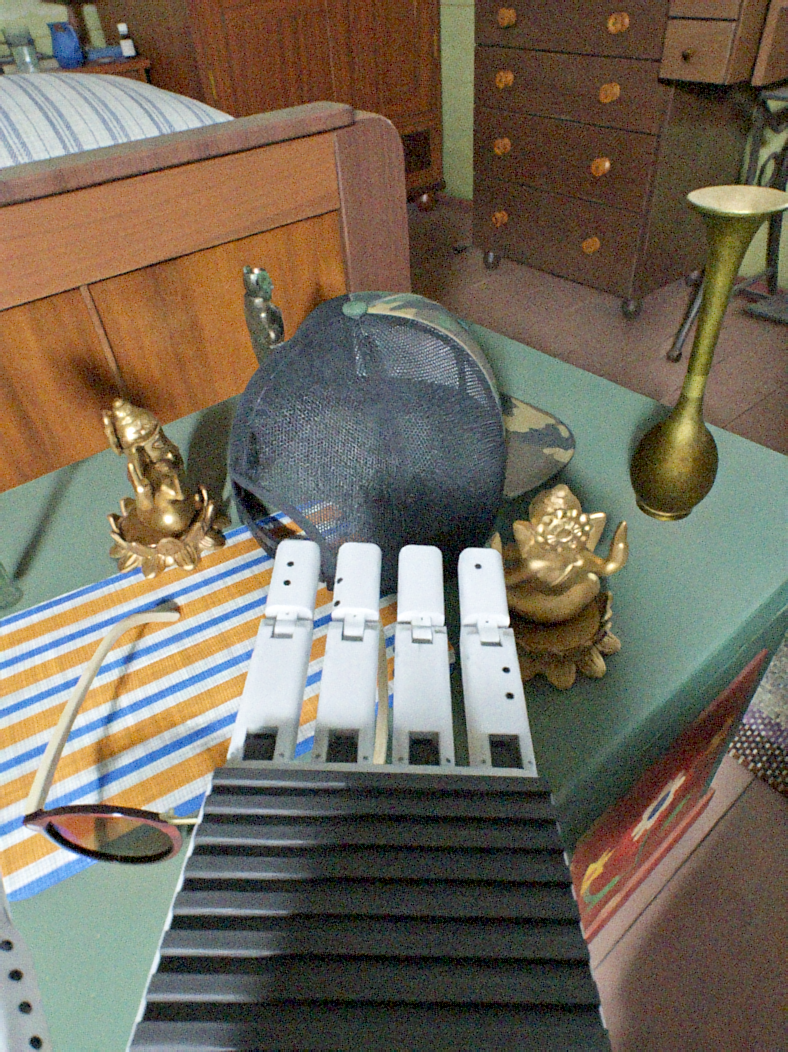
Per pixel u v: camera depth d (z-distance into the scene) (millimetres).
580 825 401
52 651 382
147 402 660
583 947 116
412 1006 108
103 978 262
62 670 372
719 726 537
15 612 408
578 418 535
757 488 461
